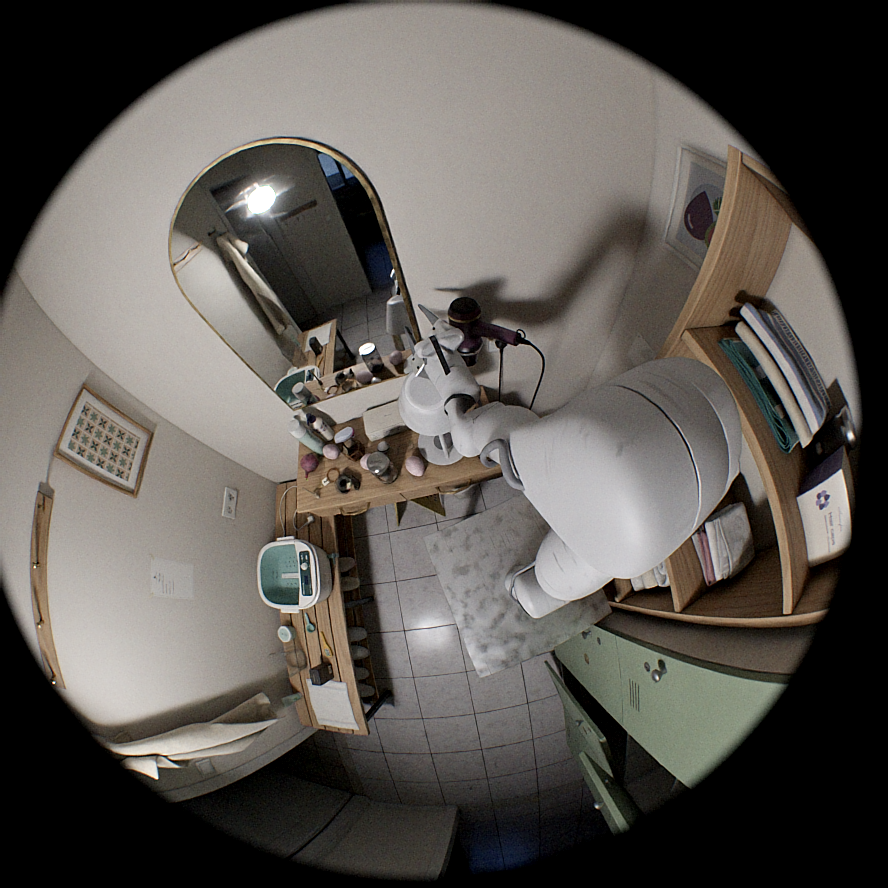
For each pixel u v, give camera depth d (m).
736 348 0.190
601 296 0.680
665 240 0.373
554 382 1.091
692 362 0.078
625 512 0.067
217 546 0.921
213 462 1.043
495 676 1.107
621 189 0.341
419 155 0.322
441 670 1.189
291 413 0.971
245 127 0.169
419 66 0.127
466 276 0.607
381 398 1.002
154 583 0.535
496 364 0.936
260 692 0.720
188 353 0.594
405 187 0.385
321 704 0.828
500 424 0.223
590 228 0.469
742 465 0.319
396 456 0.961
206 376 0.694
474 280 0.620
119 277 0.287
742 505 0.268
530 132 0.261
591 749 0.388
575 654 0.728
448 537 0.757
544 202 0.419
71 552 0.239
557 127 0.234
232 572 0.950
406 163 0.336
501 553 0.701
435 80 0.161
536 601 0.363
